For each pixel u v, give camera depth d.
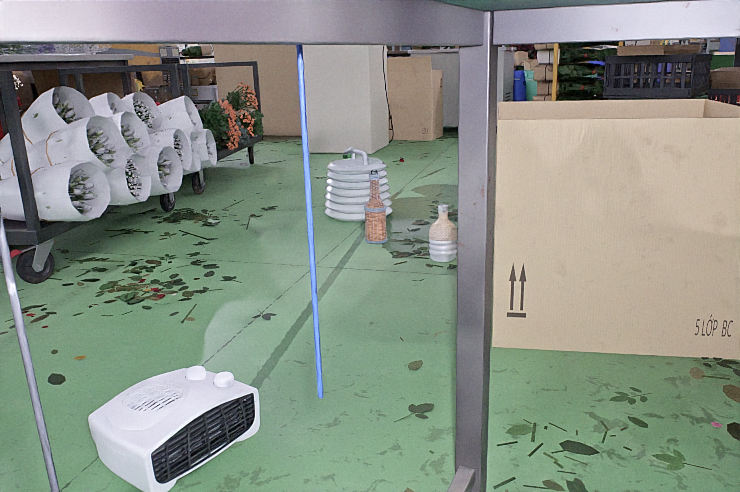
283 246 2.481
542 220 1.455
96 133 2.167
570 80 5.613
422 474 1.100
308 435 1.226
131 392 1.169
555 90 5.309
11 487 1.096
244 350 1.597
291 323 1.752
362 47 4.557
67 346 1.651
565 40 0.718
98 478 1.115
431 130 5.404
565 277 1.484
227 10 0.318
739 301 1.422
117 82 4.115
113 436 1.070
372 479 1.091
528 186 1.439
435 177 3.779
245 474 1.115
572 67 5.269
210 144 3.167
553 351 1.536
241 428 1.203
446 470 1.108
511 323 1.542
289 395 1.375
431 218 2.831
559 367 1.457
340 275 2.127
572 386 1.372
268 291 2.001
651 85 2.789
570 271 1.477
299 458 1.156
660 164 1.370
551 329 1.527
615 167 1.390
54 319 1.832
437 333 1.656
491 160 0.802
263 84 6.054
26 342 0.328
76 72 3.111
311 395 1.372
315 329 0.636
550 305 1.510
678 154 1.357
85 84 4.149
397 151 4.867
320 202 3.221
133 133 2.379
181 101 2.868
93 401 1.375
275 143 5.584
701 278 1.424
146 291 2.018
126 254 2.445
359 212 2.795
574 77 5.282
